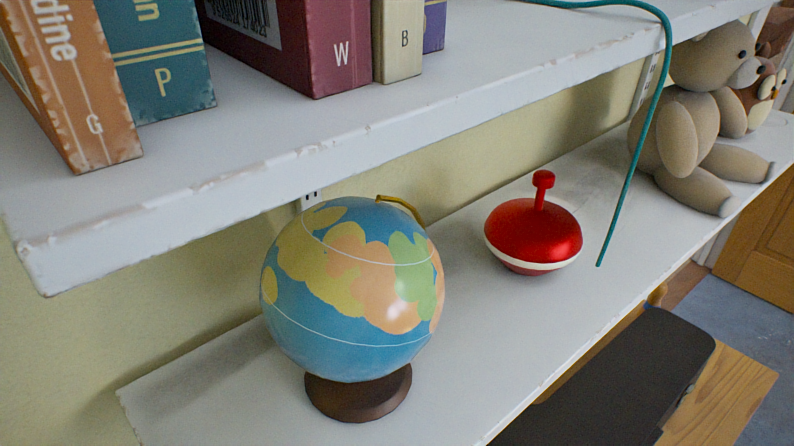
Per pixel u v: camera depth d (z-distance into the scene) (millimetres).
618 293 571
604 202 726
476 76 220
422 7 204
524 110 734
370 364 355
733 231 2320
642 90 944
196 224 149
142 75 168
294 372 480
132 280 442
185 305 491
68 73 135
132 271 438
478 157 710
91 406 473
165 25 166
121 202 137
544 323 533
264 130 174
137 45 164
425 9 231
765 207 2182
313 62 188
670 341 1129
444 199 701
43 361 422
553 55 245
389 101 197
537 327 528
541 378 476
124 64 164
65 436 469
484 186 755
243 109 189
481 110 216
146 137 169
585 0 343
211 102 188
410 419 440
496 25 290
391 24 198
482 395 460
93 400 471
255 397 457
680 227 677
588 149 862
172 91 177
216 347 504
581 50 252
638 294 570
